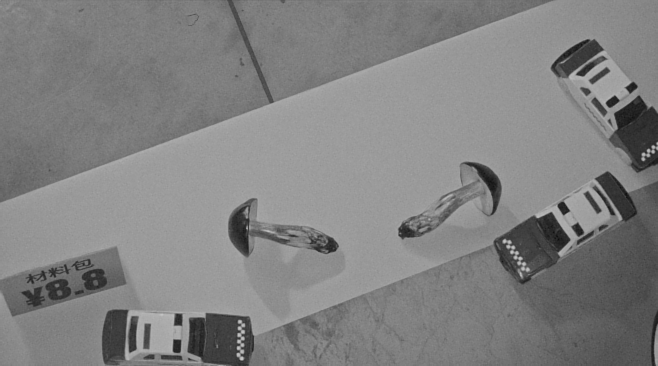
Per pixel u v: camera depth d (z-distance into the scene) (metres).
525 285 1.068
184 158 1.089
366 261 1.071
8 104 1.890
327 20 1.932
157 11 1.930
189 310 1.058
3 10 1.925
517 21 1.125
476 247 1.076
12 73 1.902
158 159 1.089
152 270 1.066
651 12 1.130
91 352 1.049
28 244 1.069
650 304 1.067
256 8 1.934
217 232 1.075
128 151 1.877
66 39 1.916
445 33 1.930
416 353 1.053
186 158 1.089
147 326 1.021
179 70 1.908
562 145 1.099
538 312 1.063
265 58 1.915
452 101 1.106
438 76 1.112
